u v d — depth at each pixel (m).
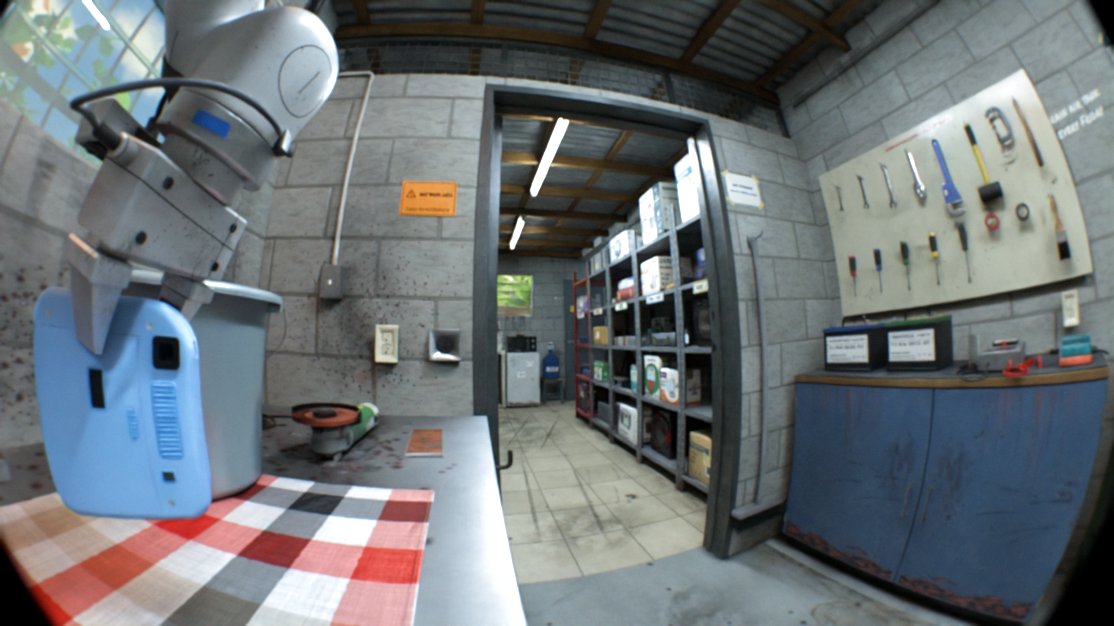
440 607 0.183
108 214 0.066
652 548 1.293
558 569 1.179
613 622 0.817
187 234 0.119
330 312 0.996
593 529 1.529
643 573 1.103
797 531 1.017
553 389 5.574
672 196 2.409
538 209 3.848
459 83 1.230
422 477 0.454
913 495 0.586
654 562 1.175
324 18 1.066
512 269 5.784
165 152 0.097
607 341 3.515
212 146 0.108
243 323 0.318
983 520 0.300
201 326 0.261
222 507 0.234
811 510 0.986
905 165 0.966
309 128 1.074
